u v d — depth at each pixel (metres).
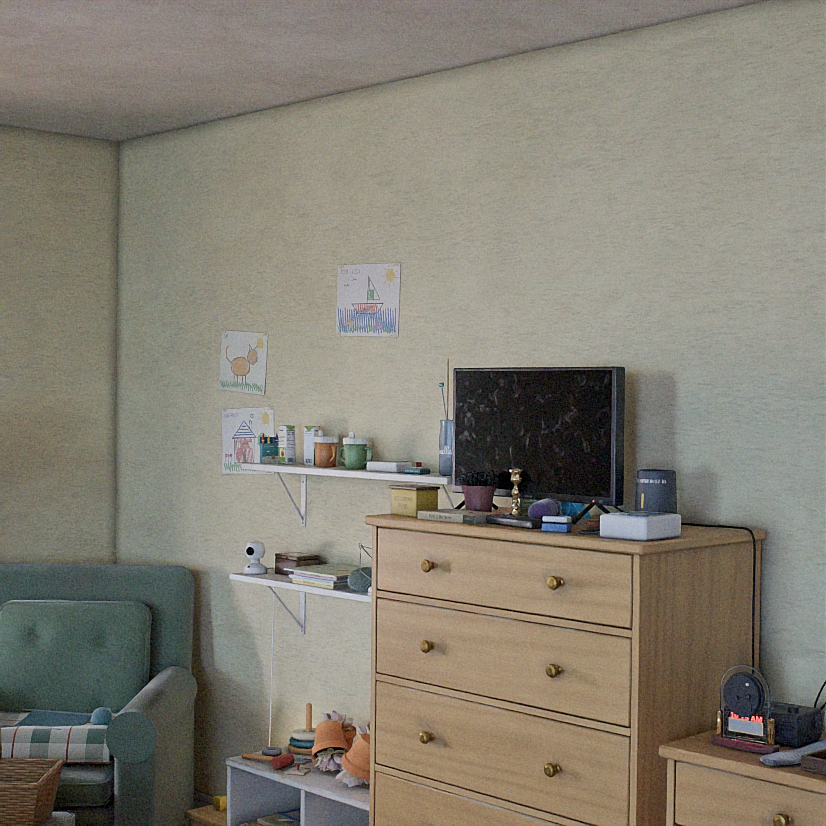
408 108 4.135
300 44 3.741
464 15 3.436
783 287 3.244
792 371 3.228
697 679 3.078
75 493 5.146
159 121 4.830
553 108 3.738
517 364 3.831
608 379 3.307
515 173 3.835
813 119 3.187
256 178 4.652
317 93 4.355
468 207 3.962
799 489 3.215
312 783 3.887
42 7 3.393
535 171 3.784
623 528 2.979
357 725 4.298
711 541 3.081
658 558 2.971
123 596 4.706
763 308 3.282
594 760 3.011
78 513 5.156
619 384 3.298
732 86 3.341
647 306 3.520
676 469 3.458
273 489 4.589
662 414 3.488
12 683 4.559
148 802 3.997
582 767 3.035
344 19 3.485
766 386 3.277
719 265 3.368
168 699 4.259
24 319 4.992
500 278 3.875
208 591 4.846
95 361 5.195
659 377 3.494
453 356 4.004
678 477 3.454
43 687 4.553
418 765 3.397
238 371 4.720
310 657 4.457
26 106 4.587
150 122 4.850
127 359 5.206
